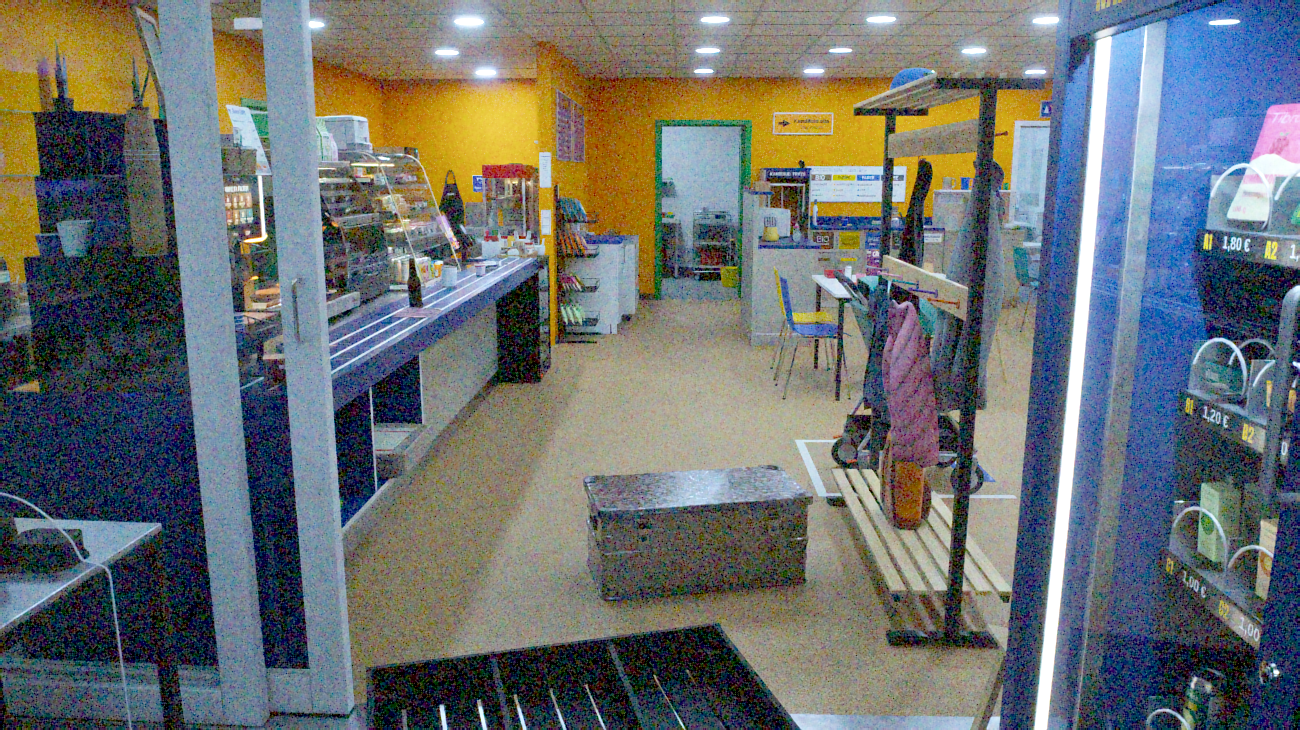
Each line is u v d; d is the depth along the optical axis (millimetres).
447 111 11406
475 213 11621
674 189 14422
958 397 3357
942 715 2732
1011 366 7705
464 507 4455
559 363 7826
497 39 8013
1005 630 2283
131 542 1940
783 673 2971
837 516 4338
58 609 1714
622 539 3445
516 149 11460
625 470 5013
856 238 10921
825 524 4239
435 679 2334
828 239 10938
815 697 2833
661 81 11232
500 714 2180
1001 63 9619
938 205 11350
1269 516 1345
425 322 3932
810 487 4740
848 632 3237
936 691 2860
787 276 8486
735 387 6951
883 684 2903
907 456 3401
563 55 9054
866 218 11416
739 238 11688
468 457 5240
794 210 11462
